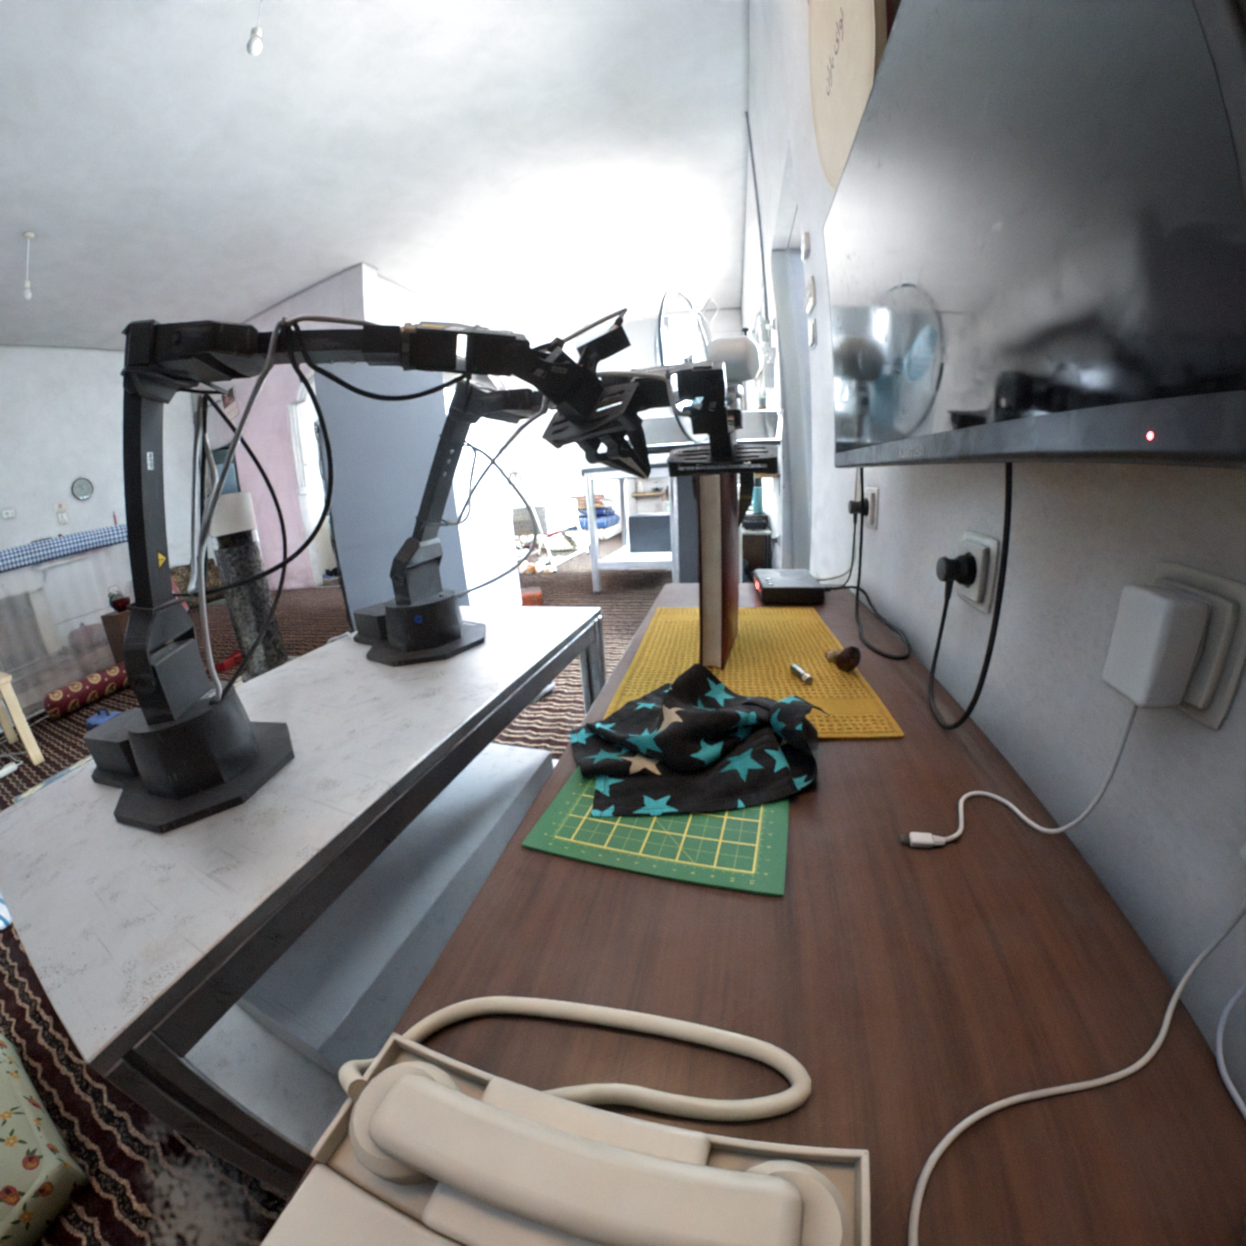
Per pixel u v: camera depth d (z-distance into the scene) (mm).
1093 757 254
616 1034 180
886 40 290
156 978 175
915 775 344
